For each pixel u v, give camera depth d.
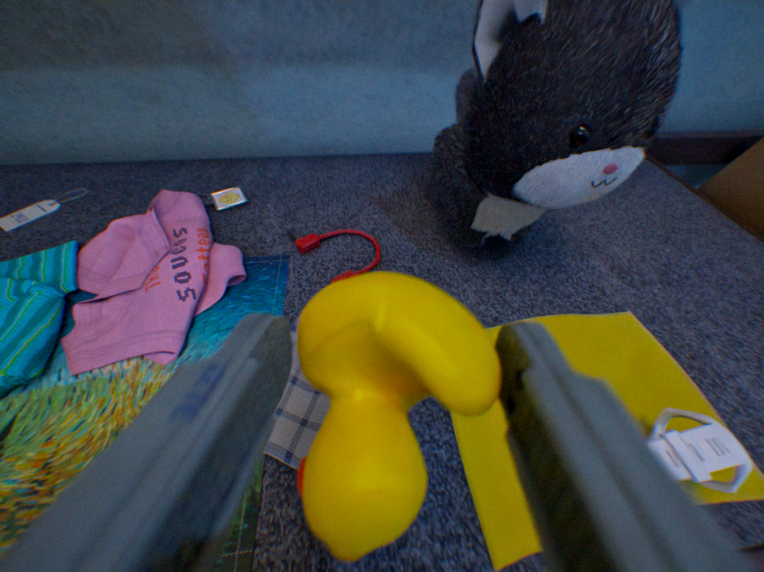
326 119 0.454
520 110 0.202
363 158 0.490
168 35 0.358
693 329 0.292
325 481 0.075
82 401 0.229
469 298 0.308
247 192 0.417
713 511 0.198
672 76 0.180
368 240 0.360
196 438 0.054
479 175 0.263
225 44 0.371
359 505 0.071
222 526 0.061
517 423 0.080
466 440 0.220
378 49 0.395
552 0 0.184
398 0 0.360
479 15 0.199
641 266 0.347
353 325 0.083
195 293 0.279
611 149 0.199
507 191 0.255
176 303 0.268
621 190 0.453
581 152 0.198
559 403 0.061
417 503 0.078
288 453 0.188
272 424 0.083
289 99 0.427
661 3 0.171
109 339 0.260
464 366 0.071
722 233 0.393
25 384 0.235
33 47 0.351
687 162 0.559
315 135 0.471
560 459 0.053
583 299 0.312
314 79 0.412
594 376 0.257
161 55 0.371
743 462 0.170
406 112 0.461
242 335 0.079
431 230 0.376
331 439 0.082
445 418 0.231
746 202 0.410
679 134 0.523
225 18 0.352
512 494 0.200
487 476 0.206
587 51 0.174
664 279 0.335
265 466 0.206
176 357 0.250
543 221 0.396
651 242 0.376
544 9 0.181
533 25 0.189
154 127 0.433
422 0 0.363
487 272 0.333
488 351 0.081
